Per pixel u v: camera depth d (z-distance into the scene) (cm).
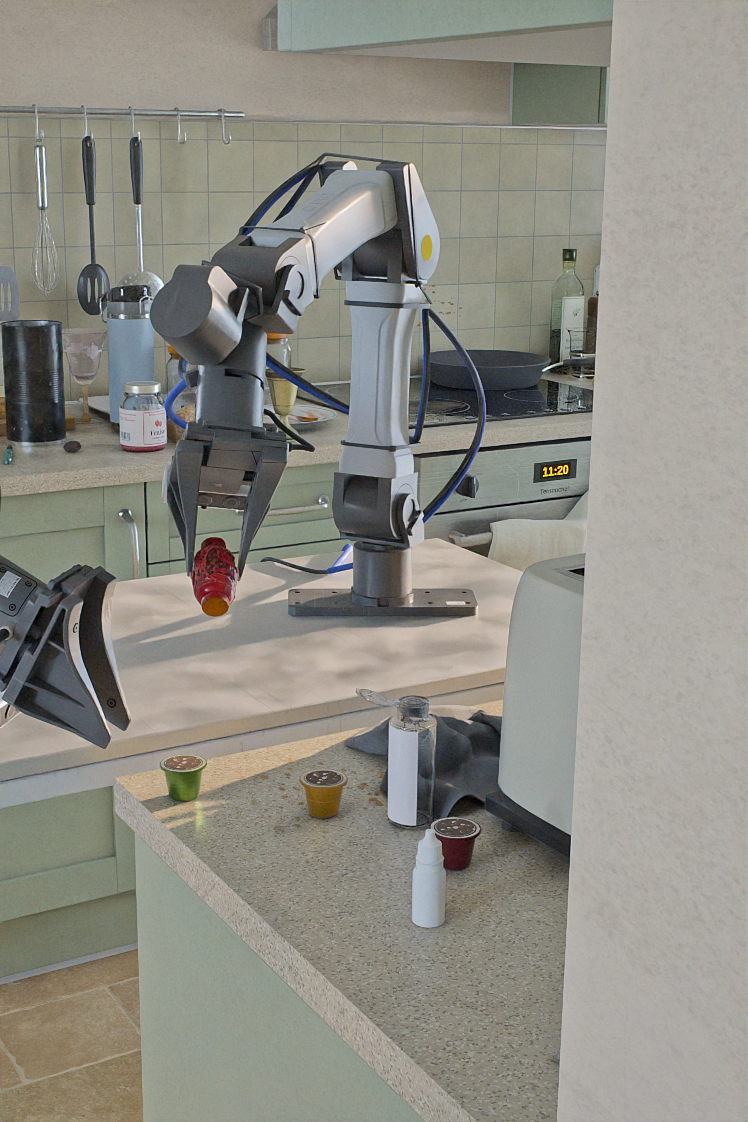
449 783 122.4
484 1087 83.2
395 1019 89.5
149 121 294.5
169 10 292.4
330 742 131.0
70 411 290.9
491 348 347.0
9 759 122.1
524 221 343.5
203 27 296.6
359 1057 91.2
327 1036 94.7
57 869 258.2
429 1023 89.2
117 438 264.9
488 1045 87.1
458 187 332.7
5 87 280.3
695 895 58.1
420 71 322.6
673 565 56.9
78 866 259.8
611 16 60.7
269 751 128.9
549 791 108.1
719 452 54.0
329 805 115.5
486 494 279.6
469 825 108.5
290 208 144.9
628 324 57.4
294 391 261.8
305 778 116.1
